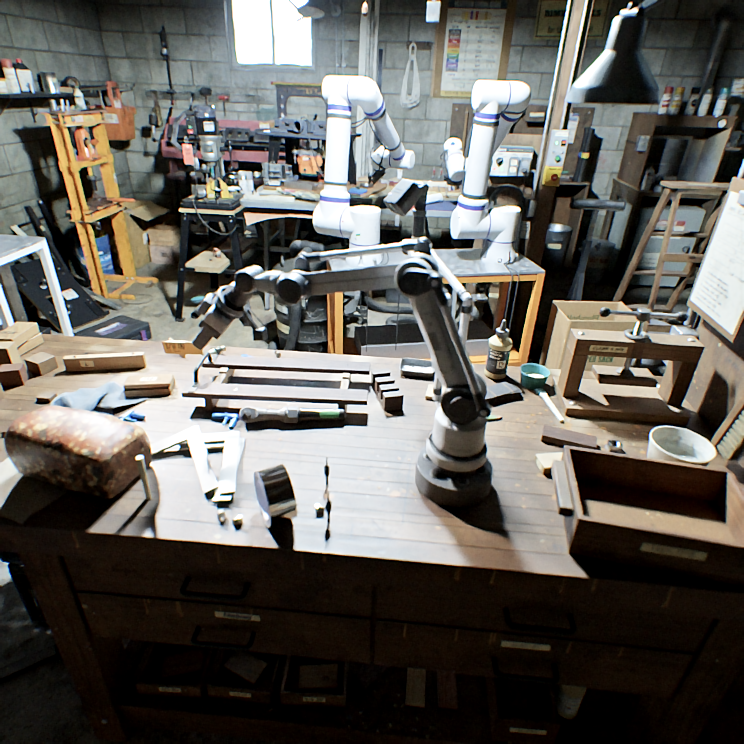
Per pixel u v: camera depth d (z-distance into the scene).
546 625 1.027
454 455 0.980
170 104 5.019
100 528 0.936
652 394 1.364
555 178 2.990
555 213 5.184
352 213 2.586
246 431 1.204
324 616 1.076
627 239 4.595
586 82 0.927
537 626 0.978
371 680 1.398
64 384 1.361
